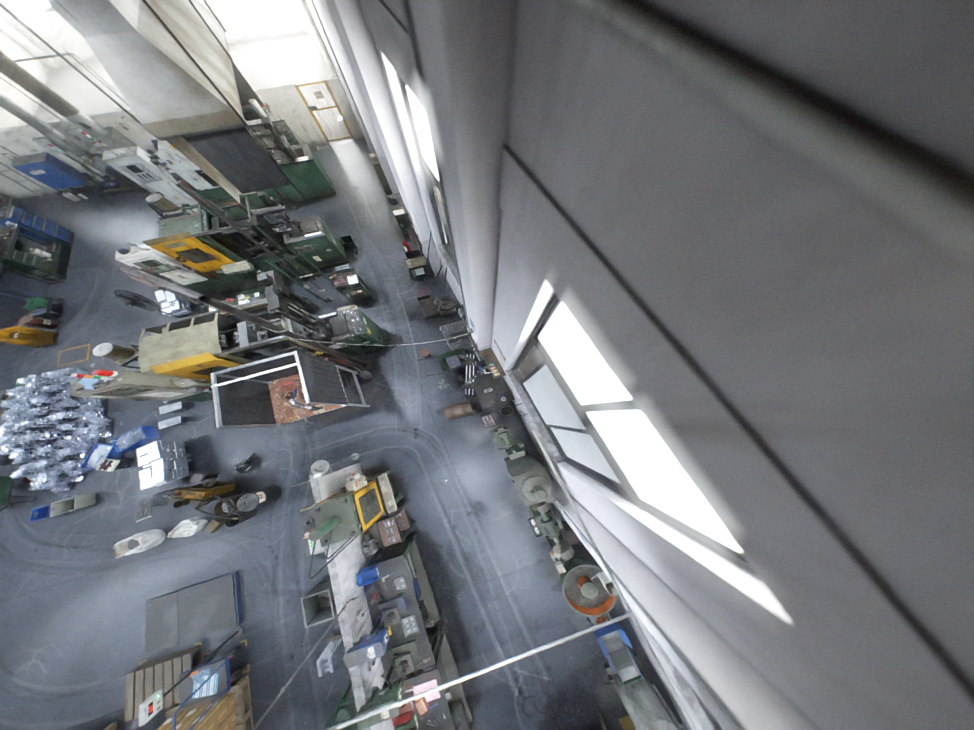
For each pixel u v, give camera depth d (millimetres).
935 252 307
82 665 3687
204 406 5099
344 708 2876
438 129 1128
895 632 514
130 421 5006
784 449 576
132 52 2821
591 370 1576
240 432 4898
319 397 3530
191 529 4107
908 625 488
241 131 3642
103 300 6106
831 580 589
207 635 3746
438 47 785
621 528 2012
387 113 2880
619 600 3707
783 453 582
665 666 2808
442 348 5509
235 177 4127
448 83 832
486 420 4166
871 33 284
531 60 746
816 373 463
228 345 3976
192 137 3561
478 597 3916
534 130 870
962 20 243
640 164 588
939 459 376
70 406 4835
